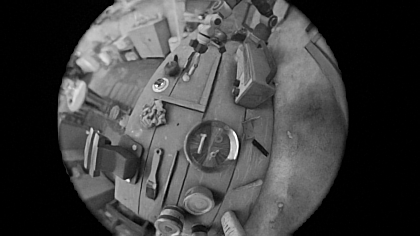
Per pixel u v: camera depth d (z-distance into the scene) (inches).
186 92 11.98
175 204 7.55
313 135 4.15
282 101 10.10
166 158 9.39
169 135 10.22
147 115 10.17
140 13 25.35
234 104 11.72
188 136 8.85
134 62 61.85
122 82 54.09
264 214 5.22
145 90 11.99
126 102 48.30
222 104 11.64
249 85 7.36
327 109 2.82
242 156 9.75
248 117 11.26
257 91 7.49
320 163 2.57
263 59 7.75
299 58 5.81
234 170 9.26
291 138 7.15
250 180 8.77
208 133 10.01
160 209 7.04
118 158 6.29
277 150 9.02
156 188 7.85
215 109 11.39
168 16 32.04
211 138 9.86
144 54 54.41
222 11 4.52
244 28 14.89
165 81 12.33
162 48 49.44
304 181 3.38
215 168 8.47
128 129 10.08
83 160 22.54
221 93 12.13
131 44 44.08
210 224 6.57
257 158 9.66
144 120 9.83
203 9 26.80
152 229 21.81
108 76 57.85
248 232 4.82
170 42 46.12
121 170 6.00
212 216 7.09
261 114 11.50
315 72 3.81
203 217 7.02
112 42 37.85
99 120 43.14
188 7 26.00
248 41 11.02
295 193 3.59
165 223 4.49
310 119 4.83
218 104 11.61
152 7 23.16
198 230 5.33
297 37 4.89
